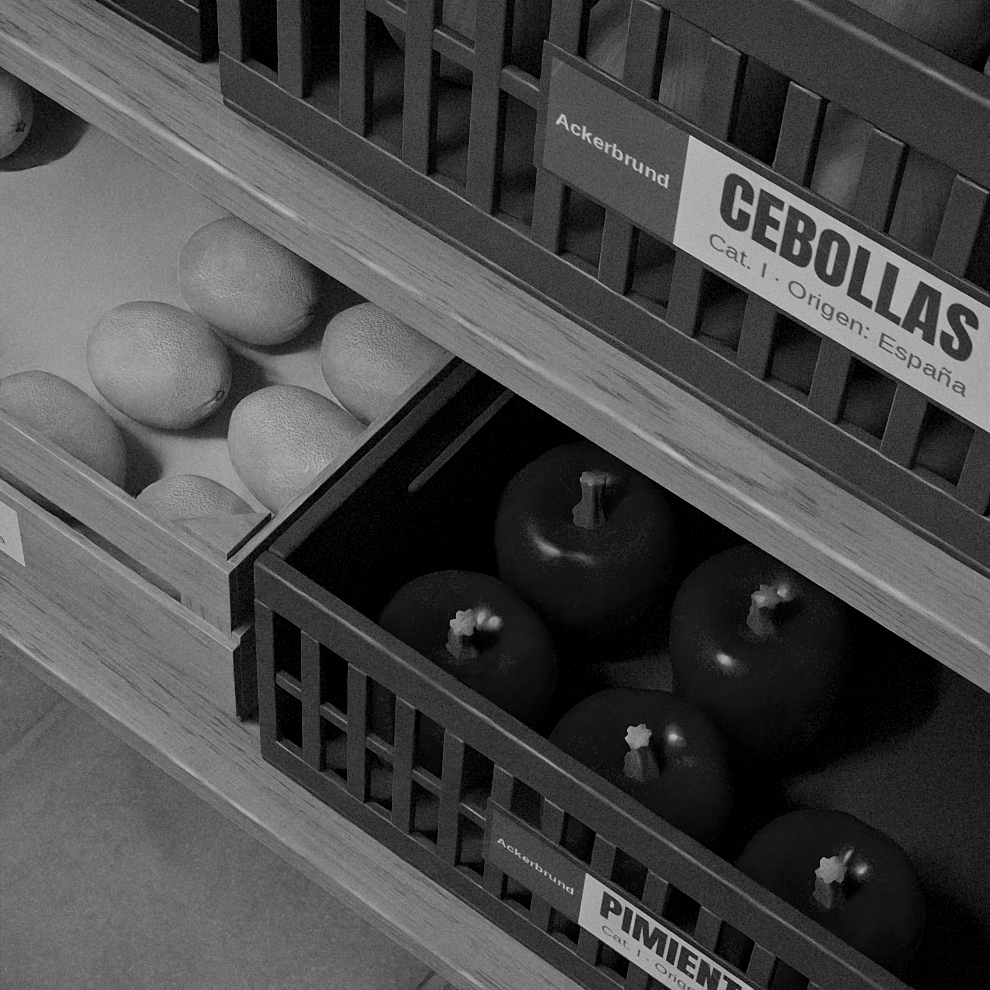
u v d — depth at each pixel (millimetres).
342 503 1037
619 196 712
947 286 650
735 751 1108
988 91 606
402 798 1067
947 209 634
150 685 1155
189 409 1202
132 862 1247
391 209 792
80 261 1298
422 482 1109
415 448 1068
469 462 1139
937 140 621
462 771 1018
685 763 1040
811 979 944
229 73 800
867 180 646
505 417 1146
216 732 1142
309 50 771
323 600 1006
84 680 1155
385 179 782
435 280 775
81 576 1143
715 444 742
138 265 1299
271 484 1172
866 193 649
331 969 1218
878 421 744
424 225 784
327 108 783
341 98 770
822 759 1143
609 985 1056
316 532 1030
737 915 948
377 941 1228
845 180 726
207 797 1134
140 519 1067
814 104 641
